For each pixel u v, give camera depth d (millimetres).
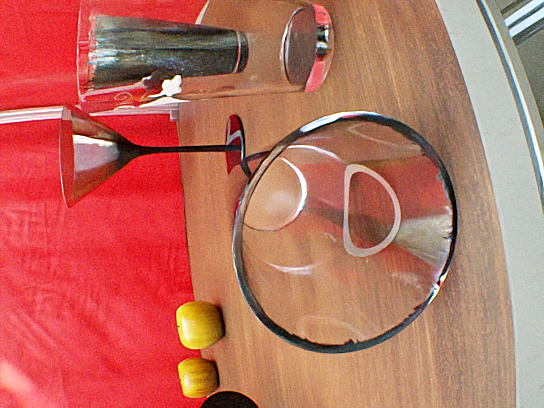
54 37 541
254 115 372
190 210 747
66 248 731
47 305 682
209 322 530
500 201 133
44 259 707
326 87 242
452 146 150
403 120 178
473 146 140
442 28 146
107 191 771
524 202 138
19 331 653
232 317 503
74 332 695
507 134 143
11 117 696
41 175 733
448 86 148
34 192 717
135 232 787
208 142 565
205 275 651
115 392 696
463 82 140
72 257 729
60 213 732
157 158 826
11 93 668
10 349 641
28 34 511
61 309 690
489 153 136
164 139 833
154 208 803
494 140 138
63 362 679
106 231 766
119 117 821
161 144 828
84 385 675
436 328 164
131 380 710
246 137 399
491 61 151
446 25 145
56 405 653
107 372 702
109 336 720
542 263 137
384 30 182
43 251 712
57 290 699
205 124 579
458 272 151
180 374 638
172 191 817
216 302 587
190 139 706
